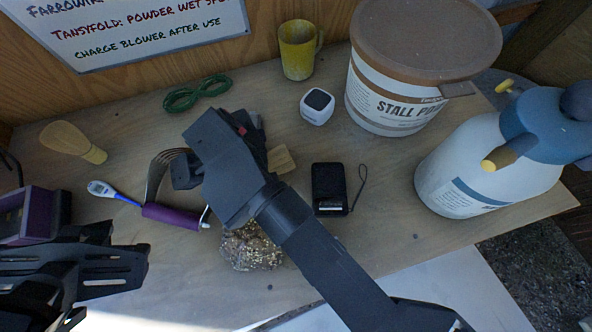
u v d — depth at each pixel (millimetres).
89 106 584
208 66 588
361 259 399
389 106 412
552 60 1014
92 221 454
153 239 432
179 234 434
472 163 302
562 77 998
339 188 432
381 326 185
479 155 296
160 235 435
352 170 472
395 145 492
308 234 214
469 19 379
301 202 222
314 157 489
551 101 243
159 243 428
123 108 577
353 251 405
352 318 188
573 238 1131
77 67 488
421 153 480
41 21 404
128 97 593
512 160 226
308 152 495
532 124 240
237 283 393
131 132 543
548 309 1041
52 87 515
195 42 518
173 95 562
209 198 227
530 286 1083
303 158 490
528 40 1076
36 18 399
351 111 511
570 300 1051
